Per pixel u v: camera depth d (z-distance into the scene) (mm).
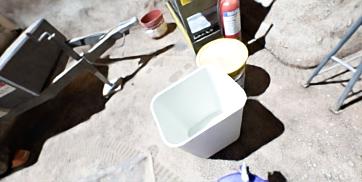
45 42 1477
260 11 1315
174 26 2052
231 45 958
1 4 2184
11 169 1540
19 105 1278
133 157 1130
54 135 1612
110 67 2021
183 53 1647
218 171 893
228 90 751
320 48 1012
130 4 2394
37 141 1656
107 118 1479
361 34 975
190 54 1598
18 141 1784
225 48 961
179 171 968
